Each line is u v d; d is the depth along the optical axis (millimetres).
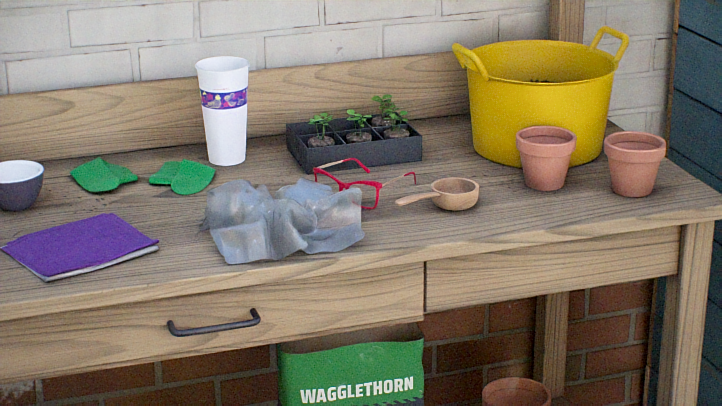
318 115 2398
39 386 2495
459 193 2097
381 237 1967
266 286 1914
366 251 1921
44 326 1833
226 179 2193
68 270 1839
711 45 2467
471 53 2167
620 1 2576
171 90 2299
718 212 2073
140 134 2310
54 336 1843
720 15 2423
